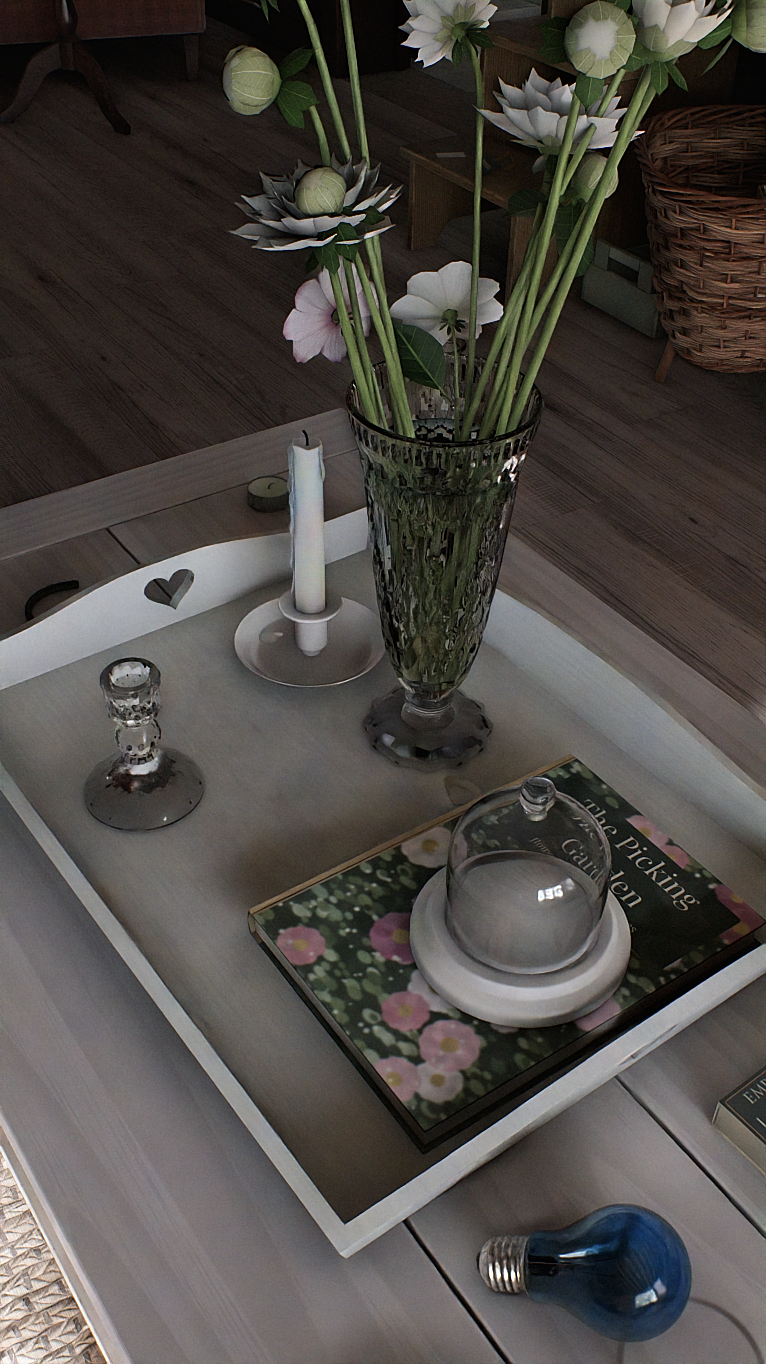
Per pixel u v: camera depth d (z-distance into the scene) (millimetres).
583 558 2058
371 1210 644
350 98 3916
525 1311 648
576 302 2806
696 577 2024
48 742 949
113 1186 695
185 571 1132
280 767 934
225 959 802
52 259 2933
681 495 2209
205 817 894
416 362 829
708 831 893
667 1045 770
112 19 3847
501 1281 642
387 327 810
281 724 969
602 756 949
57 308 2734
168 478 1249
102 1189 694
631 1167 710
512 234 2682
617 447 2329
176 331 2659
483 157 2835
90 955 812
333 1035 758
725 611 1957
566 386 2506
